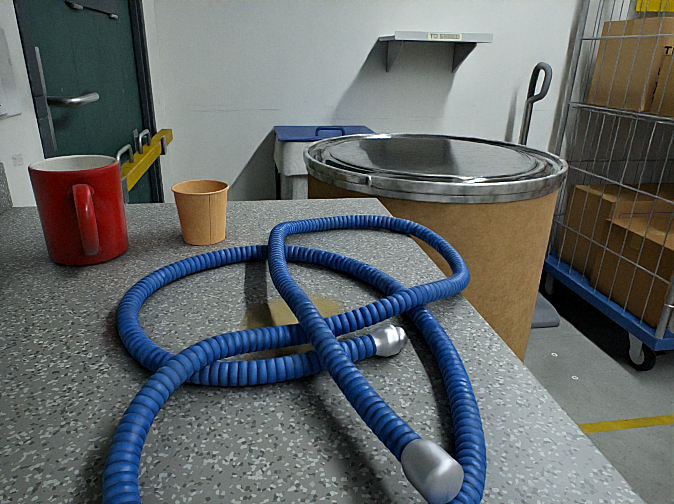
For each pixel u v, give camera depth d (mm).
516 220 905
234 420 284
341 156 1052
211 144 2040
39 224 590
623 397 1721
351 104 2071
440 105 2134
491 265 922
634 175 2421
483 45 2067
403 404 300
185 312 400
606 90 1971
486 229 889
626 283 1881
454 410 280
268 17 1896
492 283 940
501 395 310
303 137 1763
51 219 458
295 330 341
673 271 1677
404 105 2108
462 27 2026
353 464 256
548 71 1908
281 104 2025
